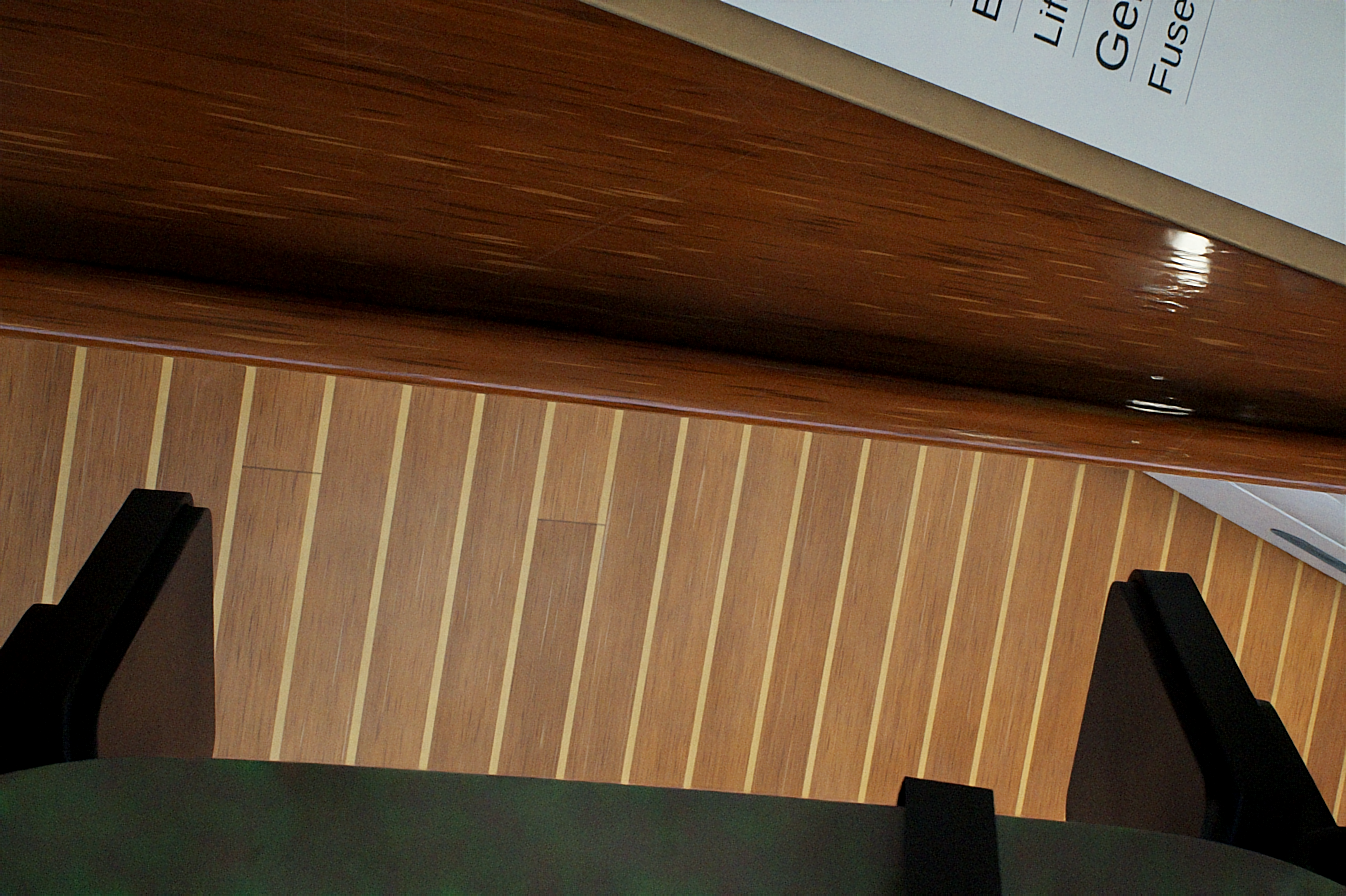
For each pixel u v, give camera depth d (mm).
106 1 318
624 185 367
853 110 389
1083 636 1615
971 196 406
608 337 354
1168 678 162
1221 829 147
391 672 1326
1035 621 1588
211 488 1246
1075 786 187
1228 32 424
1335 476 441
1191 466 421
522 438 1344
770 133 381
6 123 314
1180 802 153
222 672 1269
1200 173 426
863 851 113
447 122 349
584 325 368
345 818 111
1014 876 112
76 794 112
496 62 351
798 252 388
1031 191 413
